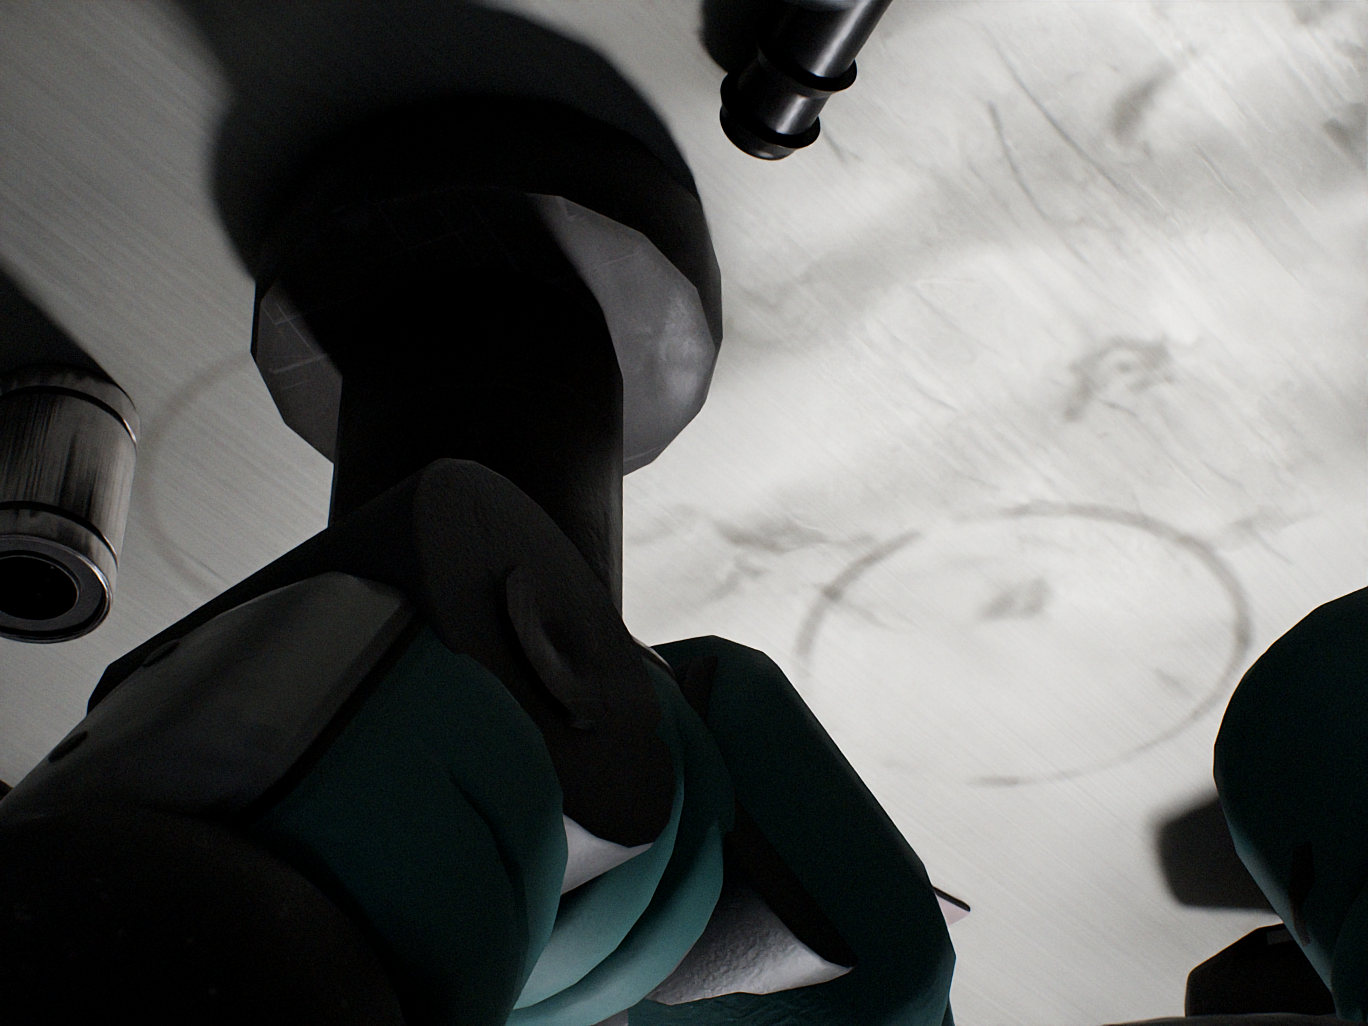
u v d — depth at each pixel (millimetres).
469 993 108
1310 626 176
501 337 361
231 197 388
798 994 149
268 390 391
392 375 360
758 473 439
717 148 383
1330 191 391
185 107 374
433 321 363
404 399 356
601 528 352
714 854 142
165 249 396
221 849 99
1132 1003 581
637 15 363
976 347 417
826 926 149
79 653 474
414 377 358
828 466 438
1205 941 561
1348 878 161
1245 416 430
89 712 134
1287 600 469
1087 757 505
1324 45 368
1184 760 507
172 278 401
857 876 152
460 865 110
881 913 153
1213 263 403
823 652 477
